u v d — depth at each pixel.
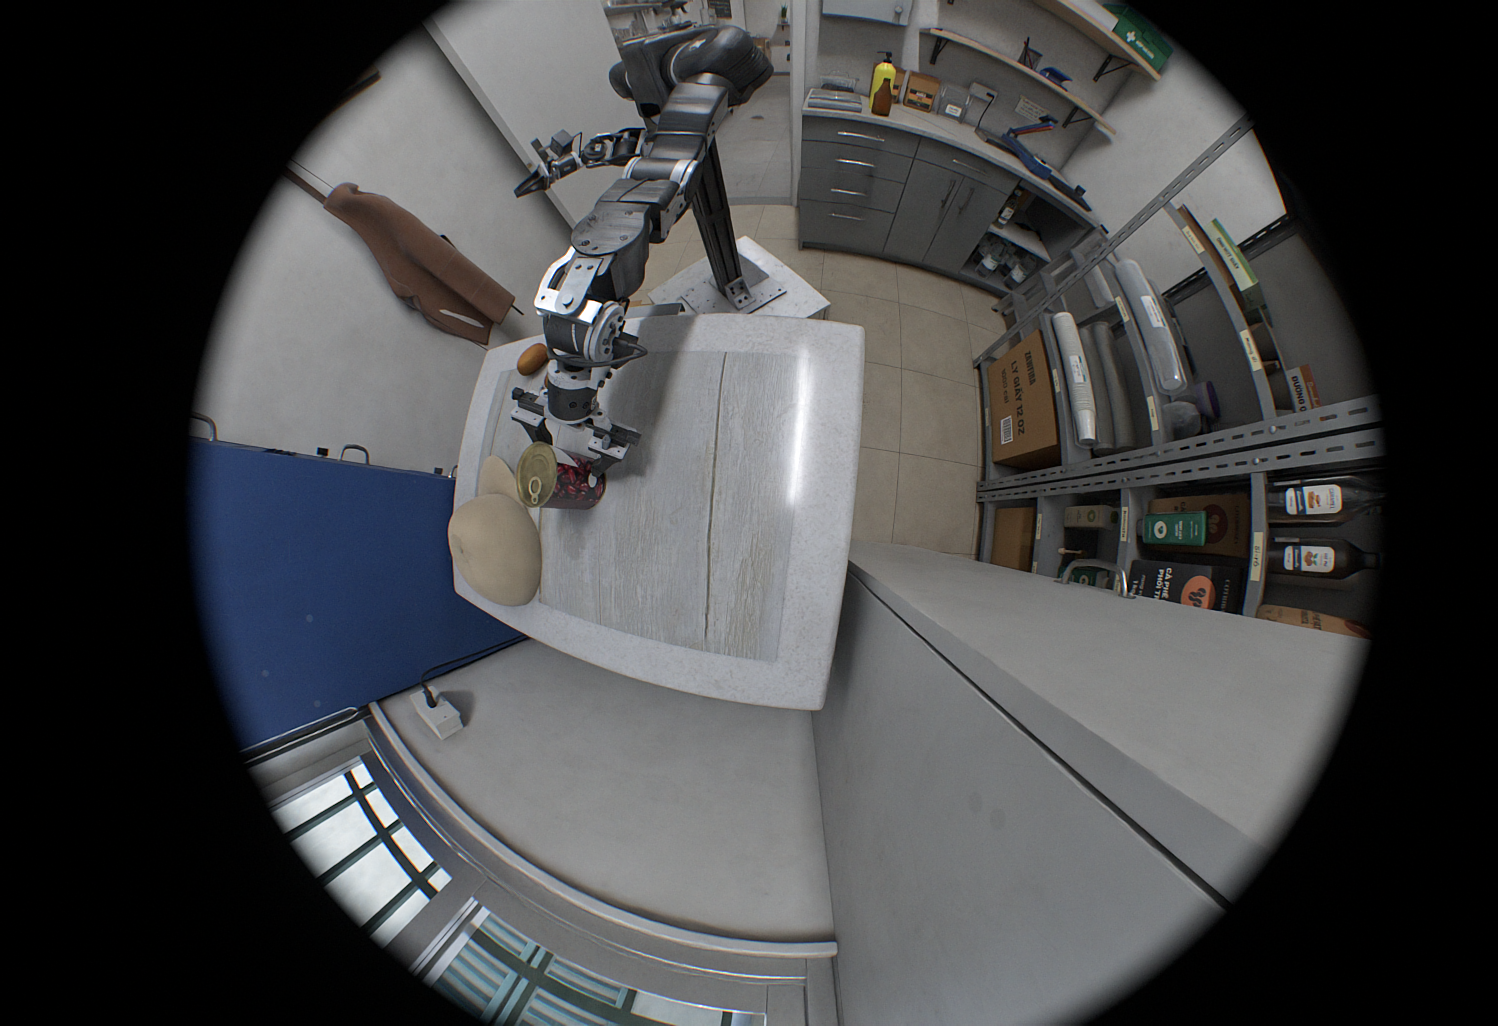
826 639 0.363
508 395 0.384
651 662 0.363
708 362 0.379
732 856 0.211
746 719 0.590
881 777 0.189
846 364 0.380
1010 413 0.986
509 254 0.539
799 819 0.302
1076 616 0.171
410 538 0.267
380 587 0.173
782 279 0.783
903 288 1.272
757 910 0.117
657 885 0.128
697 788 0.347
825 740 0.430
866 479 1.224
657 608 0.364
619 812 0.240
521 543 0.330
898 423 1.235
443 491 0.363
